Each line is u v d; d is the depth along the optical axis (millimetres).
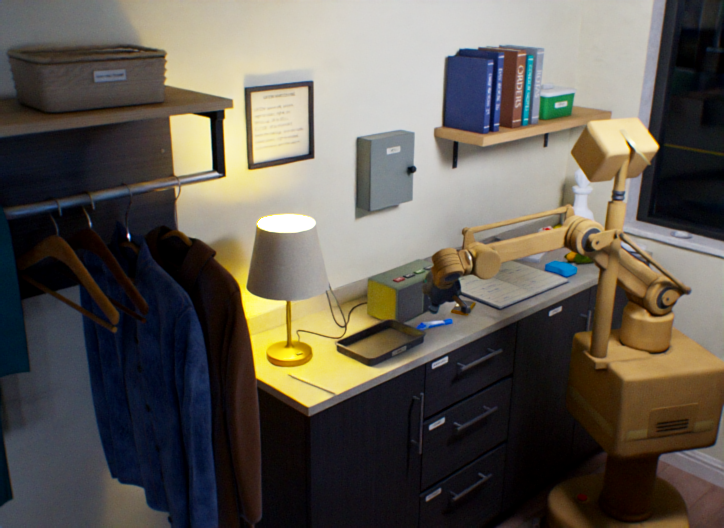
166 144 2076
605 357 2451
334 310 2647
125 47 1864
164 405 1849
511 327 2663
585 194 3263
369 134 2599
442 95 2796
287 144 2368
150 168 2062
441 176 2907
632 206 3358
